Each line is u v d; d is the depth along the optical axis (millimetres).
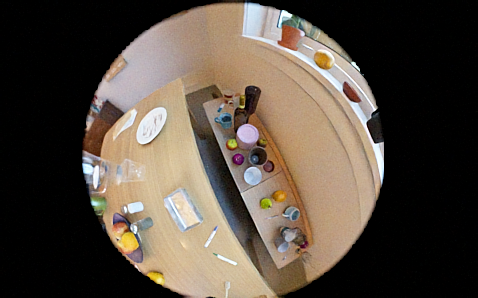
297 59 167
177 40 487
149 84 814
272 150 585
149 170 242
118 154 256
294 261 575
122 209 119
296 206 470
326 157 263
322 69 153
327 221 272
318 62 136
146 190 221
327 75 136
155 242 162
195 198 225
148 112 325
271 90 413
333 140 213
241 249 186
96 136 434
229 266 155
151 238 165
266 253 672
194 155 261
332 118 182
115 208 173
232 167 550
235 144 508
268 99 477
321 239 299
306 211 464
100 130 457
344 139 162
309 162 369
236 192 918
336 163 219
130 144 272
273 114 504
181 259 152
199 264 152
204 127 1144
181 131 286
